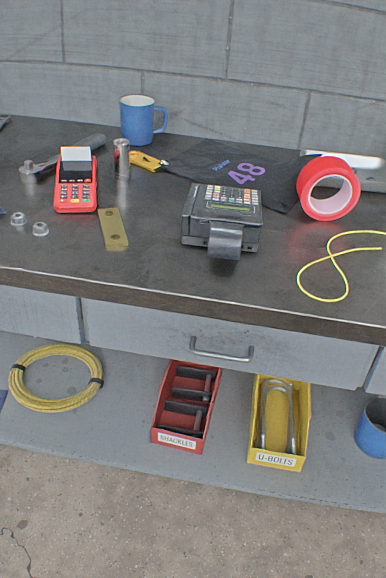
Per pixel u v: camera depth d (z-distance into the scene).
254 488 1.207
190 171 1.065
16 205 0.909
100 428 1.310
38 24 1.124
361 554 1.297
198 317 0.795
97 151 1.115
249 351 0.806
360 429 1.290
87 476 1.436
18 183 0.974
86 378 1.438
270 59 1.101
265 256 0.835
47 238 0.832
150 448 1.274
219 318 0.757
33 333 0.885
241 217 0.815
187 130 1.238
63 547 1.266
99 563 1.242
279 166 1.109
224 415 1.369
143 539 1.304
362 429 1.280
